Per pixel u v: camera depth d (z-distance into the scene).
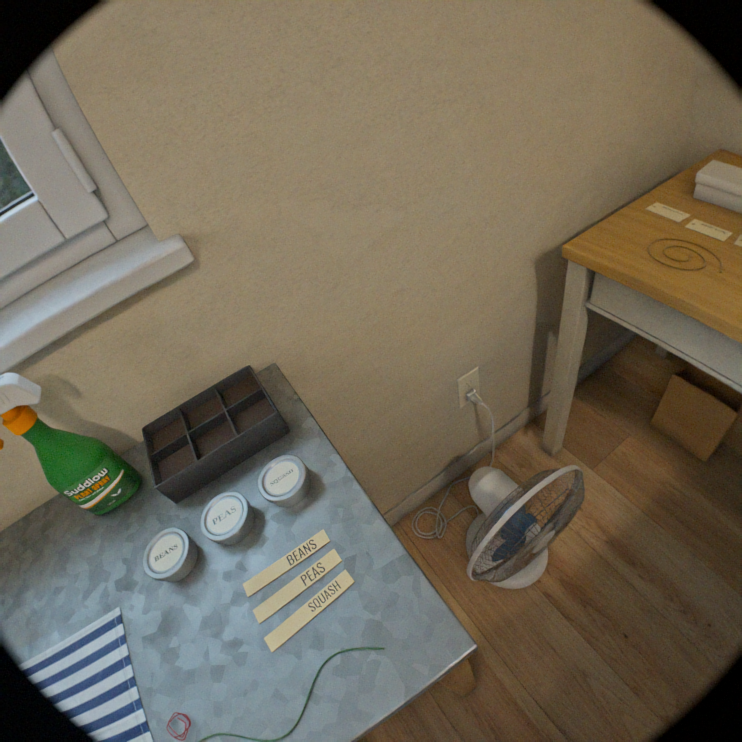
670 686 0.778
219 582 0.406
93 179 0.464
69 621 0.402
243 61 0.415
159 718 0.321
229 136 0.453
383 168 0.584
